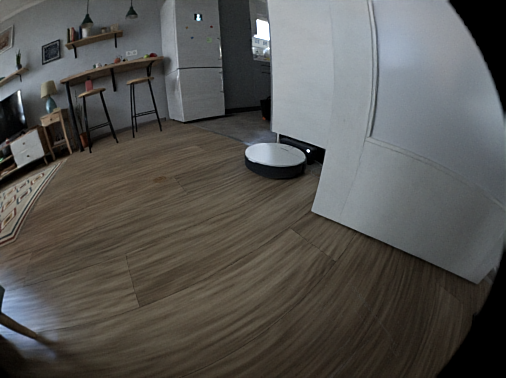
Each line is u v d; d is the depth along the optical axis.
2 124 0.840
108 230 0.534
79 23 1.065
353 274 0.329
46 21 0.707
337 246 0.422
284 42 0.755
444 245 0.188
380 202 0.361
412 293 0.200
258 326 0.271
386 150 0.307
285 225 0.529
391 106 0.262
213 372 0.186
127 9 1.334
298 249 0.440
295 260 0.410
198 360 0.209
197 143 1.314
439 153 0.188
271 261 0.419
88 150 1.588
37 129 1.150
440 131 0.170
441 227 0.201
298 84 0.823
